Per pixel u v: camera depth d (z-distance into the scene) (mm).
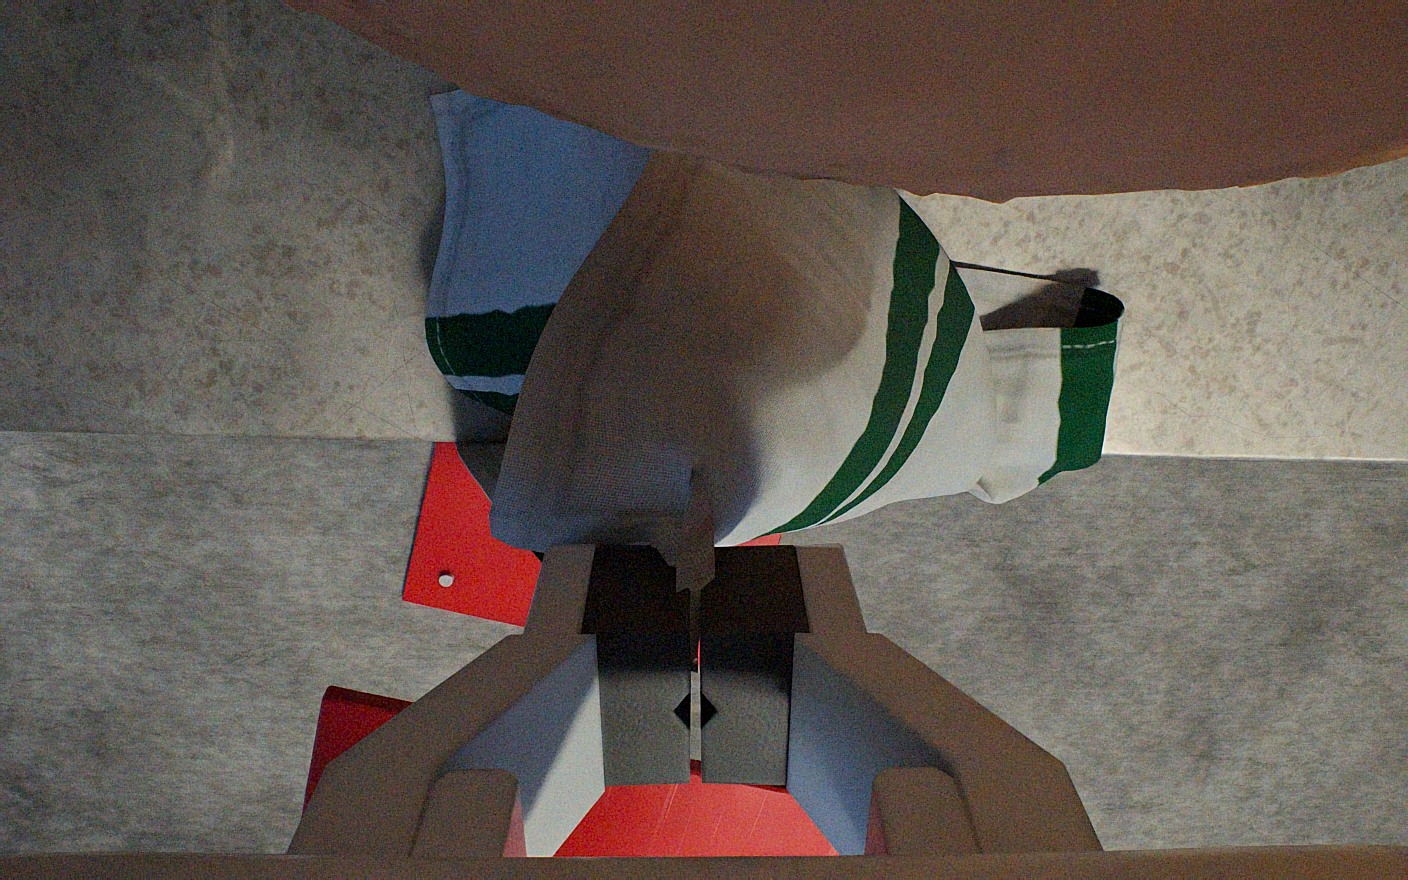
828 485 143
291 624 1283
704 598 87
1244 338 264
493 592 1270
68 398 249
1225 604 1367
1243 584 1357
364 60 225
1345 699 1445
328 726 462
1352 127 73
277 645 1293
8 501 1195
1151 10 58
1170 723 1437
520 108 206
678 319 114
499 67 76
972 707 73
